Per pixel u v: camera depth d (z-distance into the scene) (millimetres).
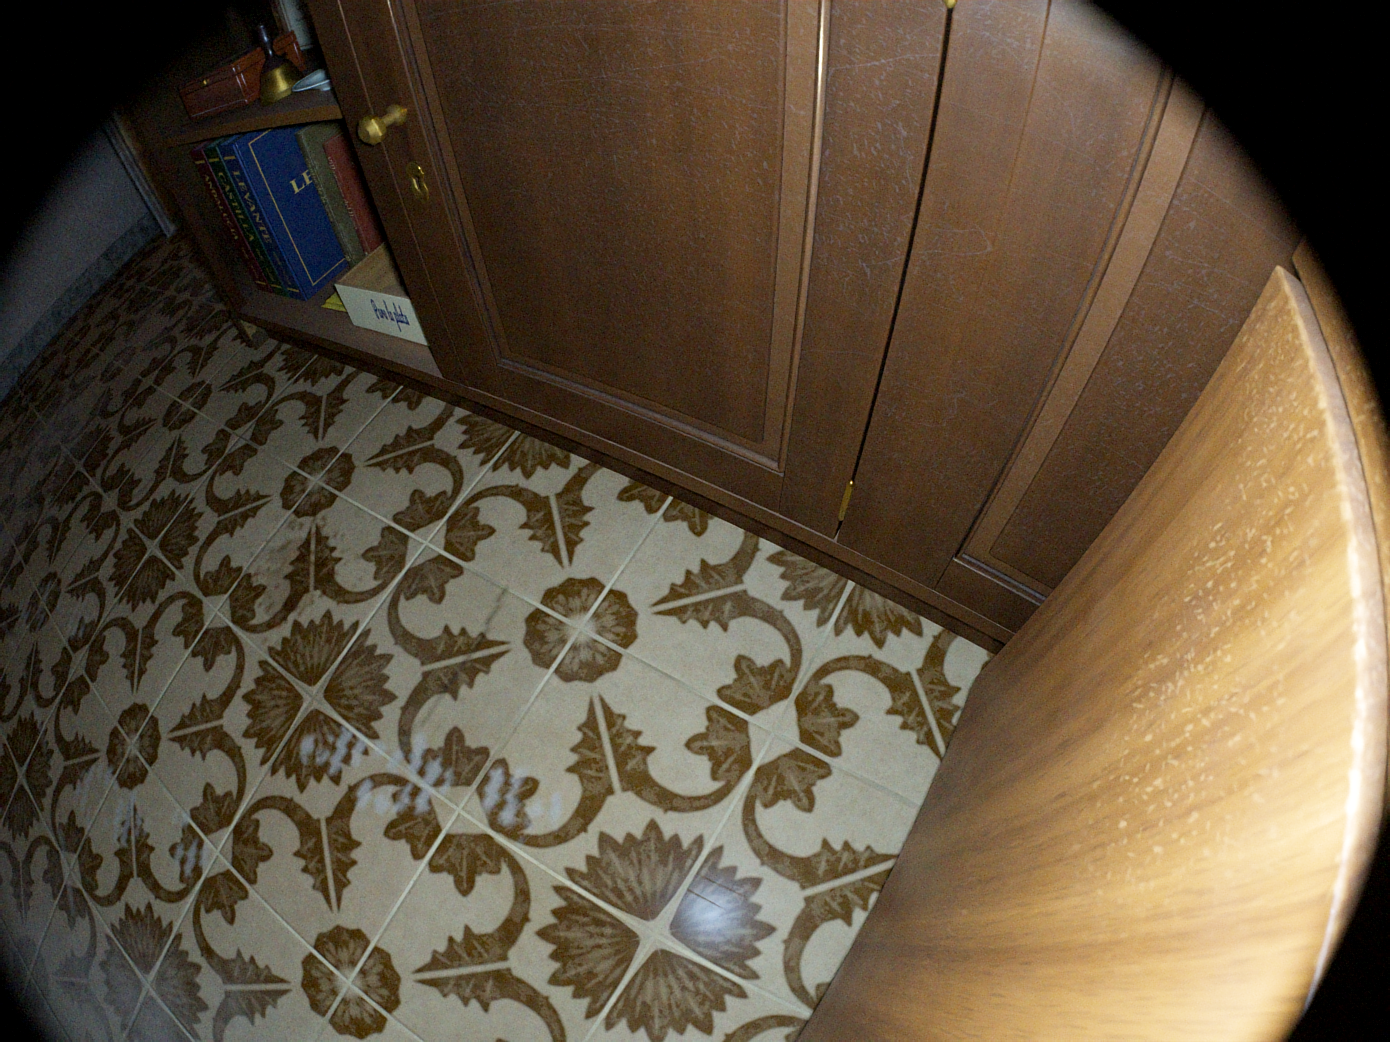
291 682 625
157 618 674
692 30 234
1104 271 232
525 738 589
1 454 913
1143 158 171
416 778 577
